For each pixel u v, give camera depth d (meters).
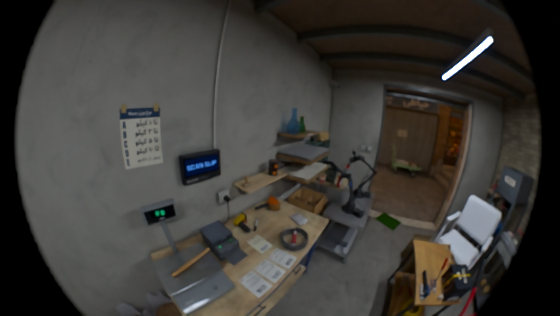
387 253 1.305
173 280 0.358
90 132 0.289
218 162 0.860
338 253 1.374
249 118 1.070
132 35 0.349
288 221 1.077
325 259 1.419
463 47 0.405
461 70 0.718
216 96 0.810
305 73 1.624
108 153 0.375
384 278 0.936
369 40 1.189
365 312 0.592
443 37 0.515
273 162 1.192
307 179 1.266
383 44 1.169
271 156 1.359
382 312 0.514
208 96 0.780
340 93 2.399
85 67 0.203
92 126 0.295
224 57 0.801
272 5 0.807
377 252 1.375
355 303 0.737
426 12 0.438
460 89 1.051
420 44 0.854
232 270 0.589
